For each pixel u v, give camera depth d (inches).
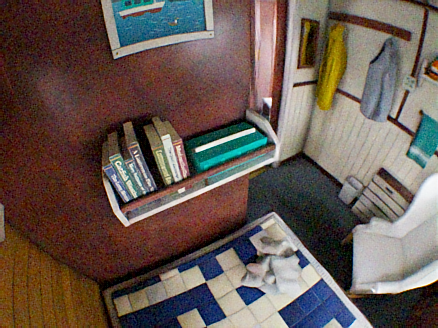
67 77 12.19
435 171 33.25
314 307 27.94
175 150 16.86
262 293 31.45
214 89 21.16
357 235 46.60
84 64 12.42
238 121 26.17
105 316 28.43
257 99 115.44
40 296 15.19
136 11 11.49
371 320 35.56
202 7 13.79
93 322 23.40
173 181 19.16
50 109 12.84
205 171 19.87
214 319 28.35
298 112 69.82
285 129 72.48
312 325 25.45
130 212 18.92
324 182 78.15
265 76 106.58
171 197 20.21
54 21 8.27
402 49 29.49
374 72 38.12
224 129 24.18
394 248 38.60
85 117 15.52
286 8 41.11
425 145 32.85
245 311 29.18
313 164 85.83
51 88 11.81
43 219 18.63
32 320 11.04
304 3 38.81
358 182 63.91
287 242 35.61
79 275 28.54
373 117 46.83
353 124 58.05
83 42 11.10
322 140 75.36
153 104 18.73
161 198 19.75
